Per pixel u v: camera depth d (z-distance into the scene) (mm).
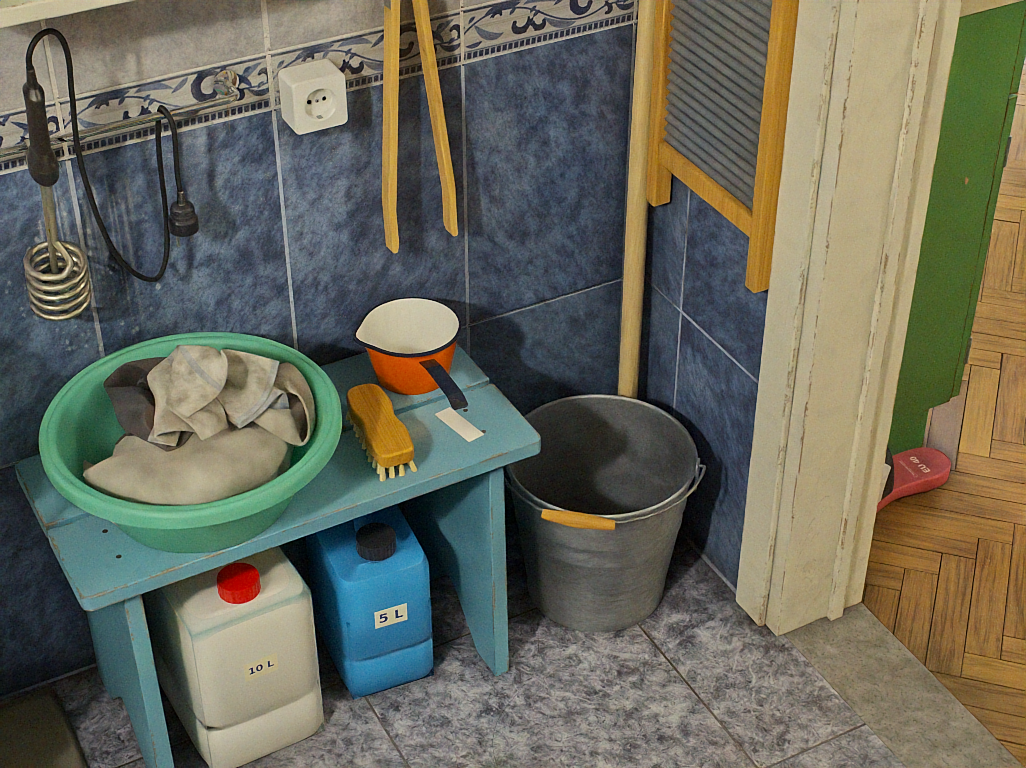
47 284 1952
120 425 2110
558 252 2401
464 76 2164
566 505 2568
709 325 2360
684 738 2294
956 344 2679
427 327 2294
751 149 2097
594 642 2436
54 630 2331
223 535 1964
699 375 2428
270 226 2145
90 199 1891
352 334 2301
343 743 2287
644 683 2373
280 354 2112
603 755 2271
